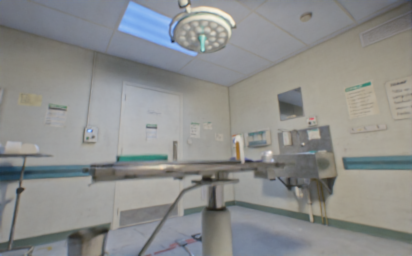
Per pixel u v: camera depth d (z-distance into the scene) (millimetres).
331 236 2196
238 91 4210
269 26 2524
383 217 2153
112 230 2607
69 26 2424
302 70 3092
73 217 2418
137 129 3088
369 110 2353
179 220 2980
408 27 2146
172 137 3418
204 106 3972
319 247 1929
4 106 2246
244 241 2125
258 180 3543
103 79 2934
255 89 3831
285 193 3100
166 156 1011
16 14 2211
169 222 2893
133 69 3240
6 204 2108
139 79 3268
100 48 2895
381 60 2313
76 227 2416
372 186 2256
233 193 3979
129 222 2768
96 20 2336
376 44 2368
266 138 3352
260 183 3501
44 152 2375
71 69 2713
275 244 2027
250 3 2151
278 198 3188
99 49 2919
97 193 2612
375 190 2231
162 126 3348
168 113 3463
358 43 2520
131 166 862
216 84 4289
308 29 2603
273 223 2711
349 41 2605
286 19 2407
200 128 3808
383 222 2149
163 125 3362
